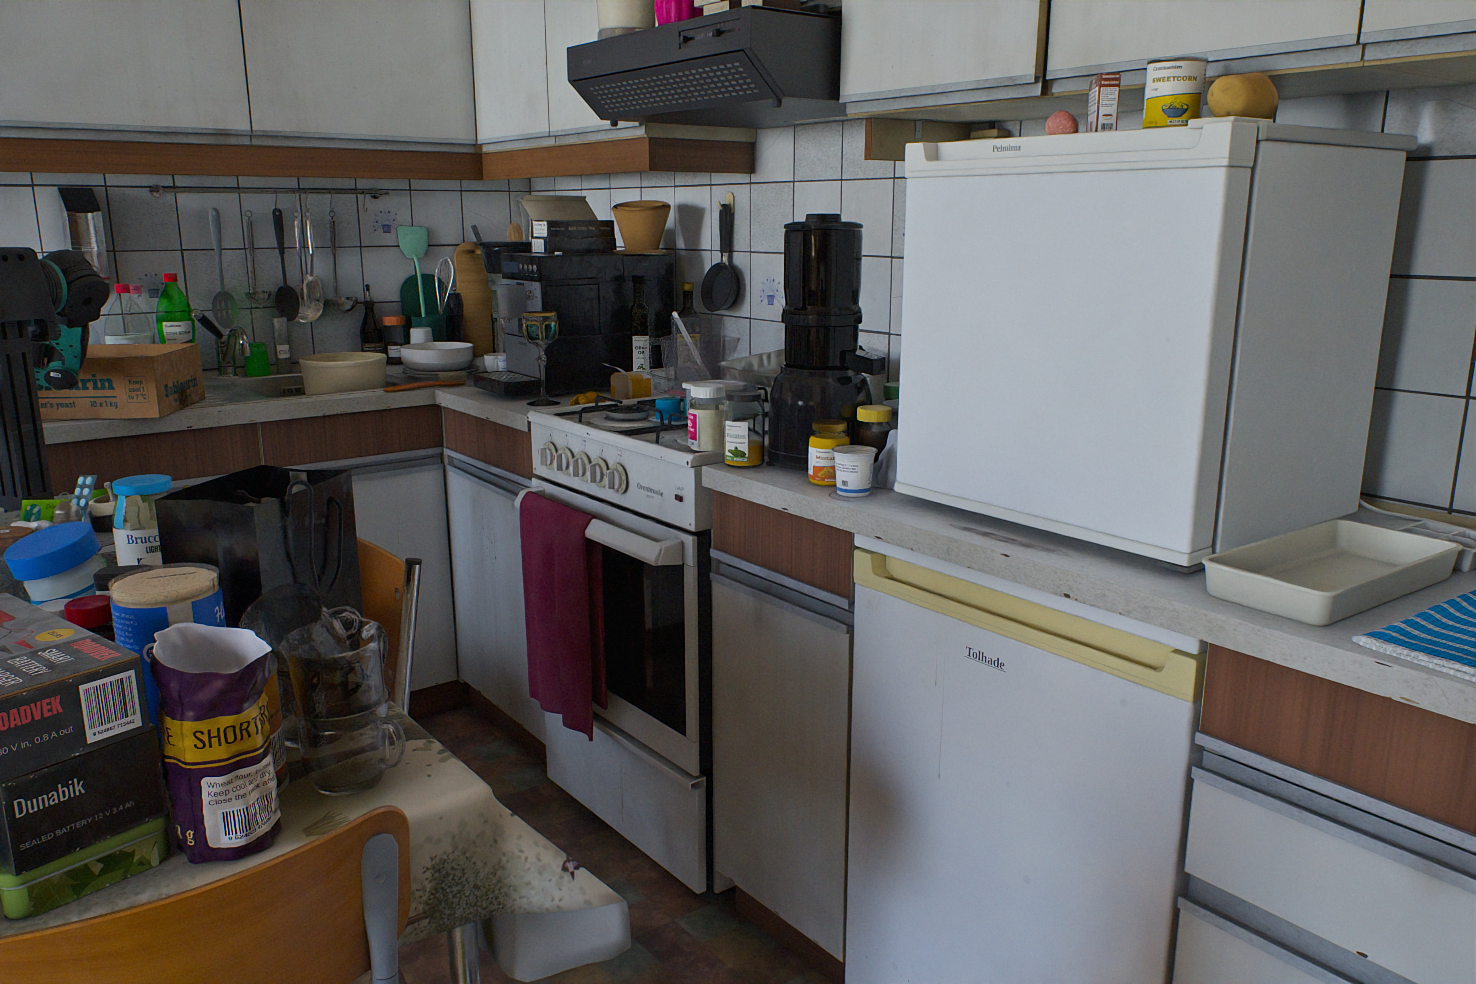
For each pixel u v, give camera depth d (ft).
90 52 8.107
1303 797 3.969
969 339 5.025
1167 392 4.299
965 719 5.119
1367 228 4.688
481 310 11.275
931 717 5.290
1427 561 4.154
